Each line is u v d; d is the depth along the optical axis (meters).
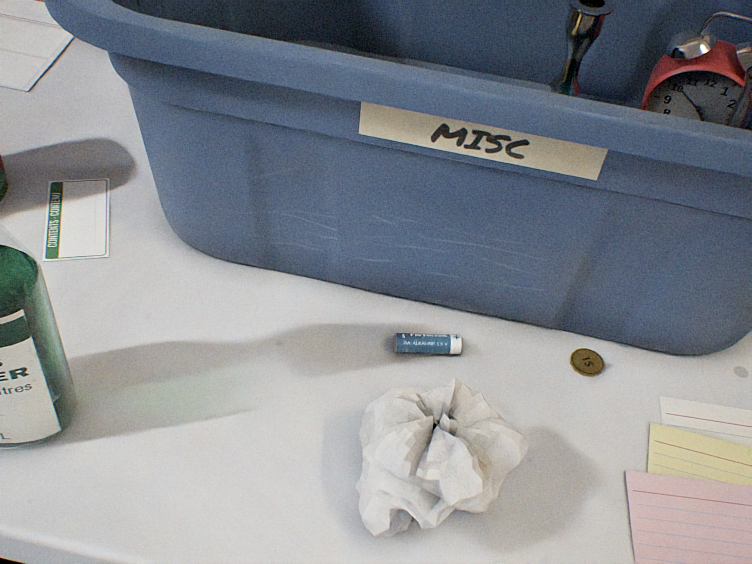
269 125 0.570
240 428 0.598
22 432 0.556
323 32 0.899
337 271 0.673
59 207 0.724
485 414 0.538
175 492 0.562
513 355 0.662
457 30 0.871
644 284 0.623
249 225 0.652
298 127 0.559
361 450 0.595
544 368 0.656
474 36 0.872
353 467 0.586
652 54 0.849
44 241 0.697
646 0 0.810
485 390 0.638
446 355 0.656
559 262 0.614
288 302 0.678
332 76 0.506
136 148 0.783
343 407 0.617
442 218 0.604
